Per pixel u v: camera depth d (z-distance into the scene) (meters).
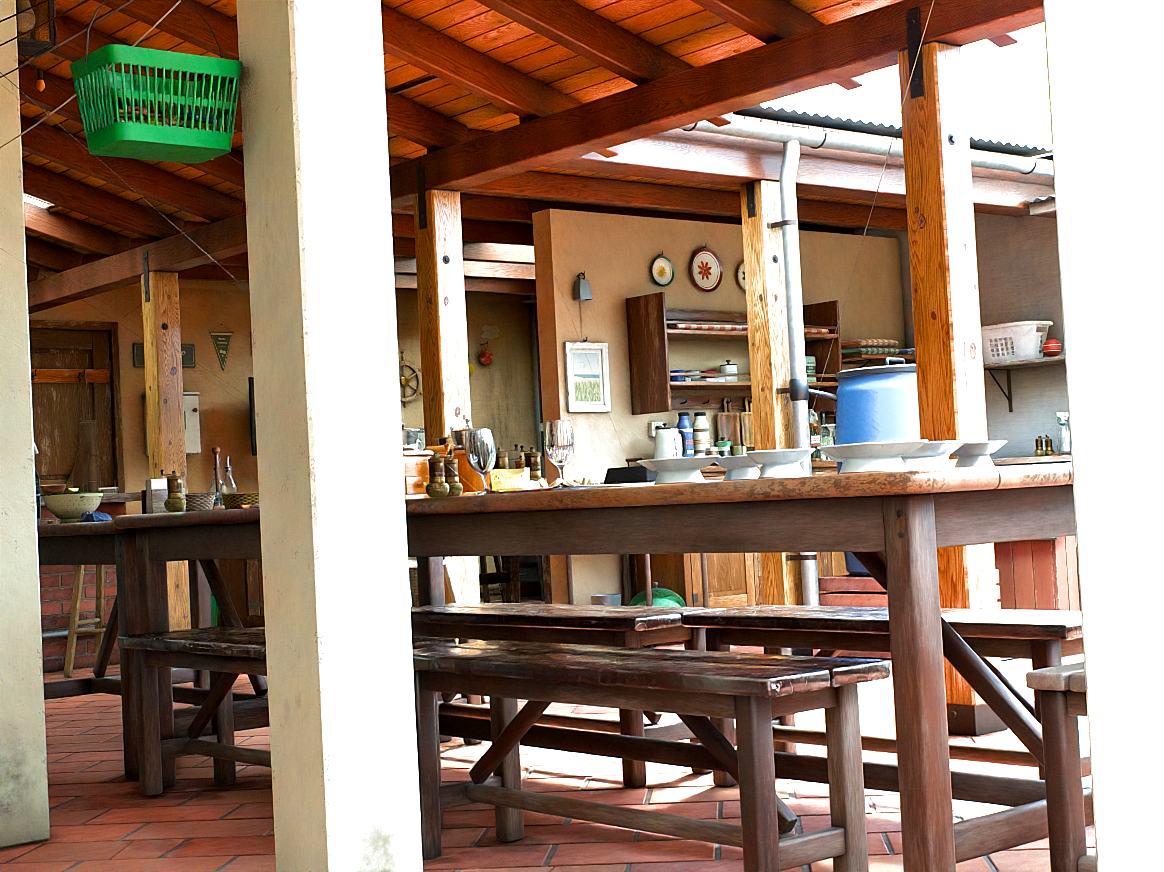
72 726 6.590
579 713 6.183
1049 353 9.786
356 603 2.952
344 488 2.950
